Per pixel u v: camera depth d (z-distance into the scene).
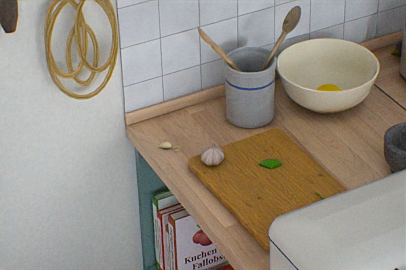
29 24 2.384
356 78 2.694
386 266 1.990
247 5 2.620
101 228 2.764
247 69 2.630
